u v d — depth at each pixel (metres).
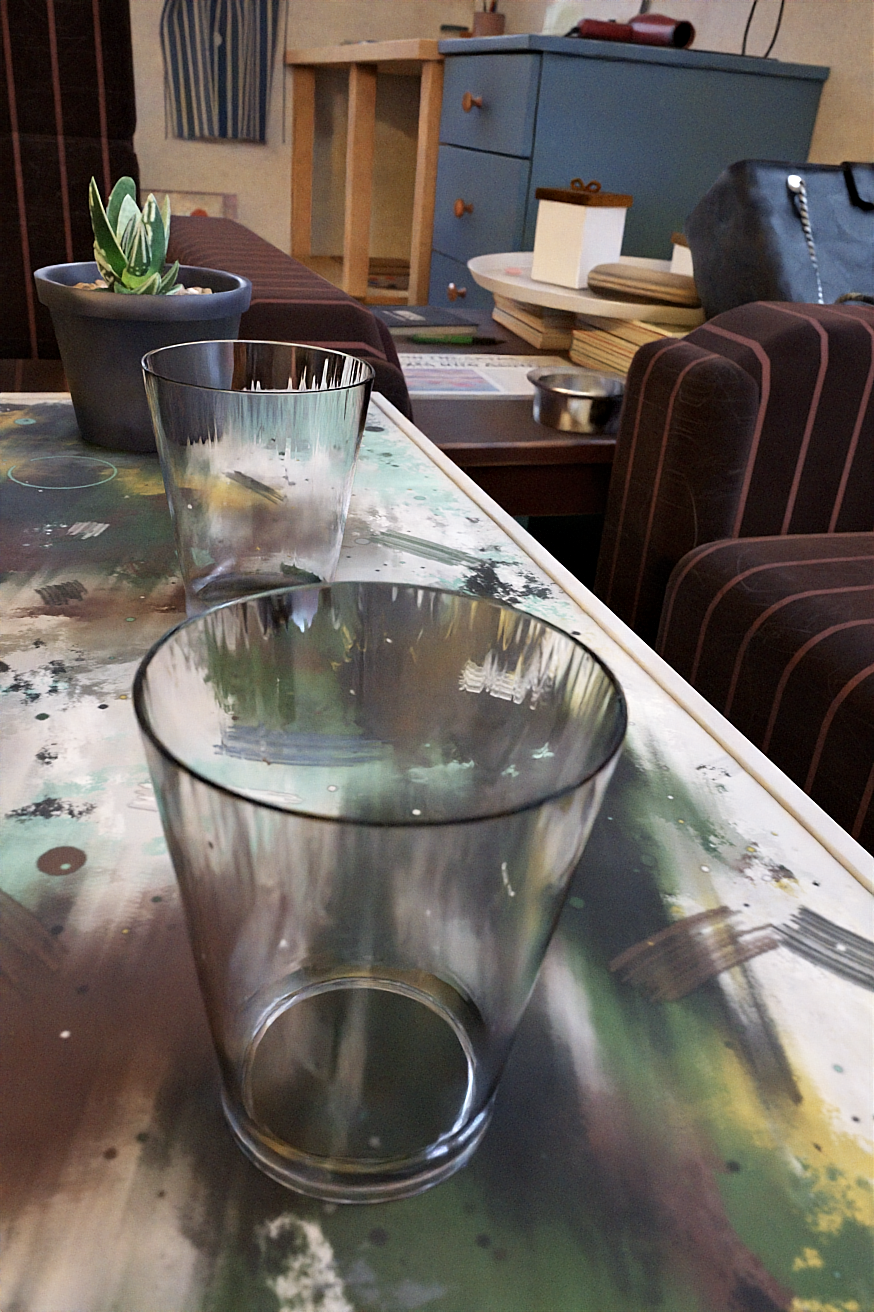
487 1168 0.215
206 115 3.182
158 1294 0.188
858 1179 0.219
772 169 1.156
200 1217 0.201
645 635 1.004
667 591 0.901
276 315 0.905
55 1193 0.203
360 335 0.916
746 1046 0.249
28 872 0.284
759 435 0.920
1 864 0.286
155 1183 0.207
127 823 0.306
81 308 0.562
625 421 1.003
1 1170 0.207
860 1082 0.242
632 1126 0.227
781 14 1.912
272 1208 0.204
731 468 0.918
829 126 1.883
